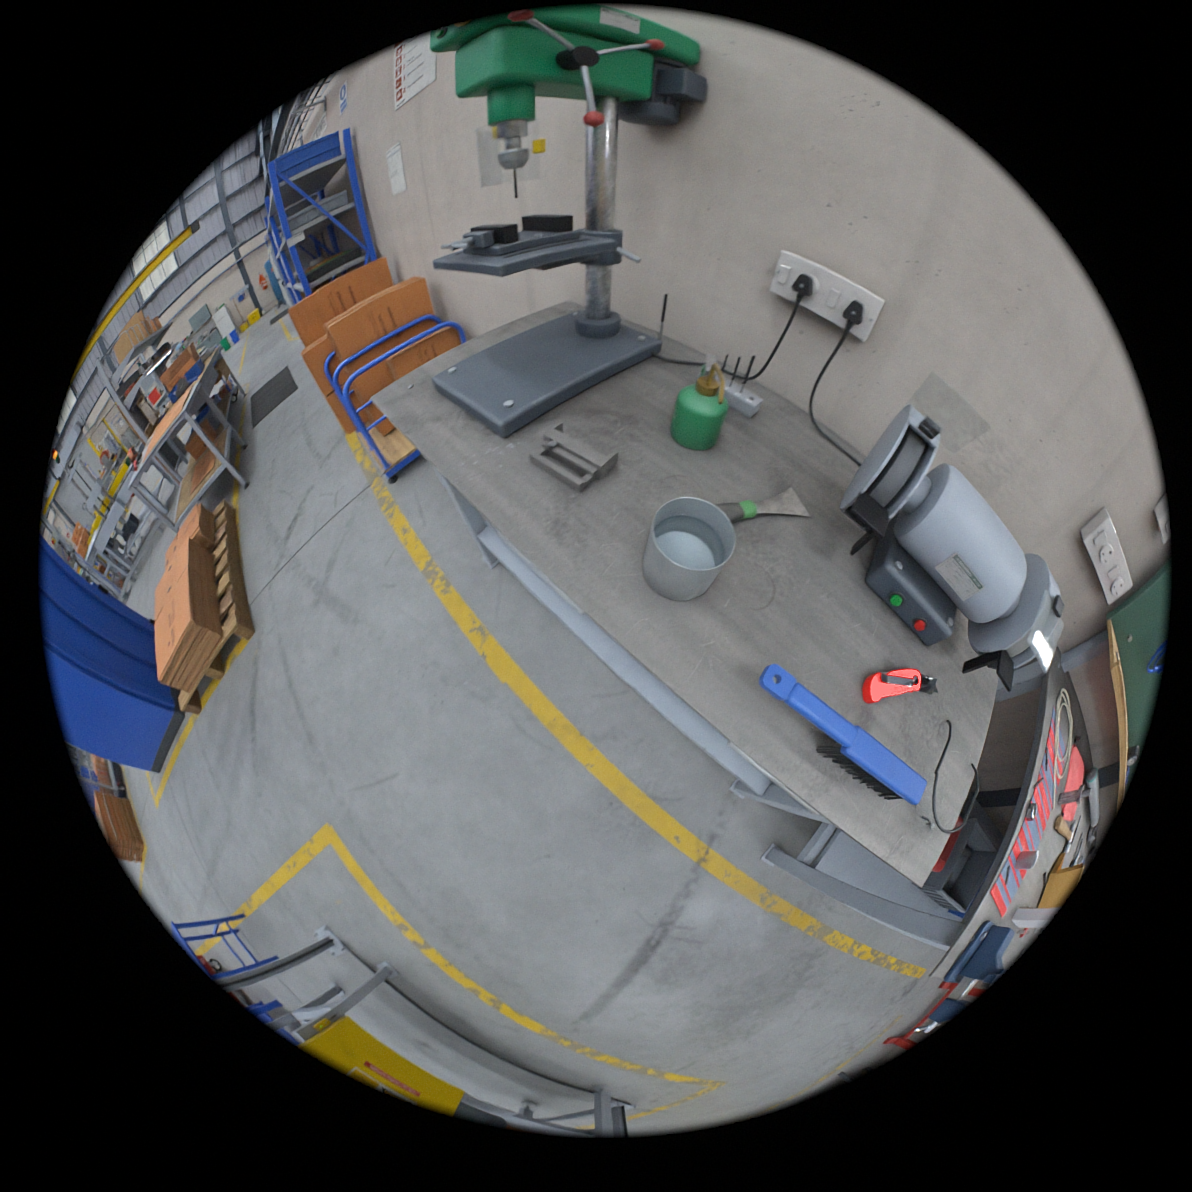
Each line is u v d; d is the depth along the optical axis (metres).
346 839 0.783
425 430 0.537
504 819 0.905
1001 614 0.240
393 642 1.155
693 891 0.793
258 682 1.009
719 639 0.385
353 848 0.771
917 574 0.362
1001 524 0.235
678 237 0.478
